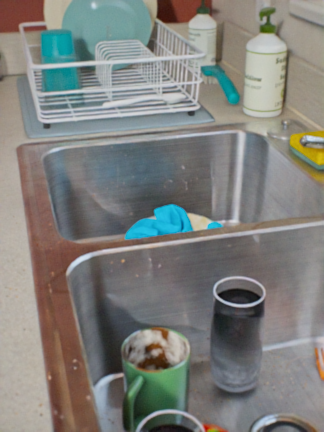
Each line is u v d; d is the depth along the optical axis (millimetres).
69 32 1247
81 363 584
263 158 1127
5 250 775
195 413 773
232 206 1207
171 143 1131
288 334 886
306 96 1200
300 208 999
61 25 1353
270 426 753
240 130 1152
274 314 867
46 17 1400
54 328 630
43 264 738
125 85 1346
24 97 1349
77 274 751
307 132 1137
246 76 1212
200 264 807
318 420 761
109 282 784
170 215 1082
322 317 886
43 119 1139
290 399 793
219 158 1165
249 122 1186
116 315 805
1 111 1273
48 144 1096
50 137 1134
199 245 796
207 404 787
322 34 1154
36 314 656
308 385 815
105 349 817
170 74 1391
